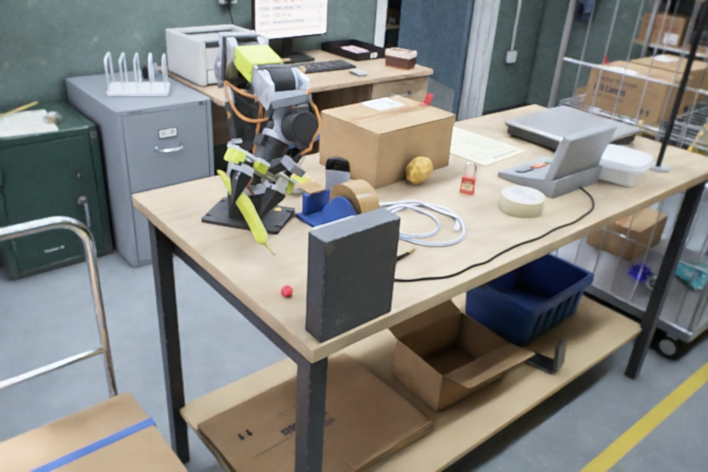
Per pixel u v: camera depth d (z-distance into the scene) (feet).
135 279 9.020
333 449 5.377
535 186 5.405
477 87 15.874
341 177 4.877
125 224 9.054
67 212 8.906
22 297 8.464
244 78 4.217
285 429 5.547
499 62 16.024
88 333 7.864
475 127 6.972
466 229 4.713
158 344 7.755
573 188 5.478
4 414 6.585
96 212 9.186
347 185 4.234
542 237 4.659
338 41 12.365
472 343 6.693
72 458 4.454
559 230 4.792
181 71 9.691
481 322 7.268
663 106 7.565
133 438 4.654
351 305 3.423
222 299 8.703
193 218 4.608
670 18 13.152
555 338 7.139
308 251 3.236
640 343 7.477
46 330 7.868
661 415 7.160
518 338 6.908
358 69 10.627
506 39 15.837
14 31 8.808
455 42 15.951
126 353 7.568
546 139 6.414
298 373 3.671
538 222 4.896
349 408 5.826
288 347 4.001
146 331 7.969
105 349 5.156
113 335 7.859
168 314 5.303
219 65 4.217
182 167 9.121
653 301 7.209
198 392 7.048
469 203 5.138
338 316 3.389
